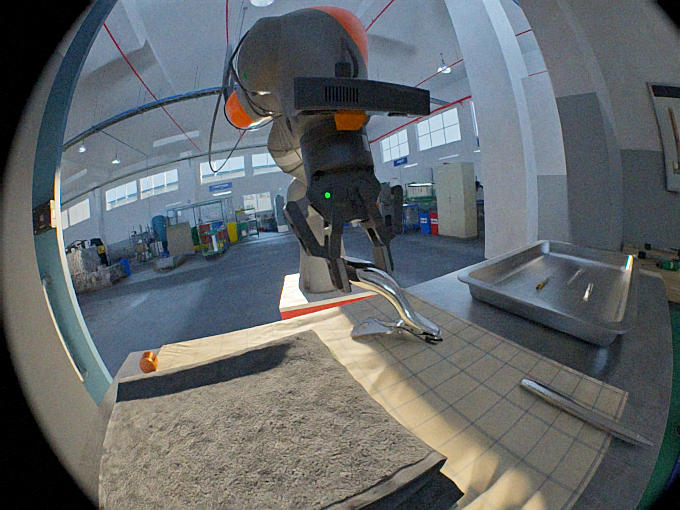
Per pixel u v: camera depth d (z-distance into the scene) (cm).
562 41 26.9
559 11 21.5
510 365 17.3
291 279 100.5
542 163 265.7
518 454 8.8
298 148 62.0
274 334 27.1
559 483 5.3
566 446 7.6
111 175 774.6
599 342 14.8
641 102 40.1
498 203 318.1
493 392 14.8
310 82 12.8
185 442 7.6
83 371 19.9
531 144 265.9
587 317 15.7
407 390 16.9
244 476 6.7
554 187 258.5
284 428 10.6
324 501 6.1
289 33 15.3
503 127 273.1
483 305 29.5
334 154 20.3
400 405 15.4
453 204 513.4
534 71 482.1
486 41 232.2
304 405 12.6
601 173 33.3
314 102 13.6
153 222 867.7
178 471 5.3
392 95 16.2
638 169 56.8
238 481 6.3
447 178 510.7
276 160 63.8
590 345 15.8
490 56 240.5
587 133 33.4
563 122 38.0
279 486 6.6
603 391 10.0
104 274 357.9
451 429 12.4
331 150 20.3
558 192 254.6
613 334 13.6
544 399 12.1
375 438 9.9
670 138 31.5
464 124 827.4
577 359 14.9
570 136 37.7
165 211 980.4
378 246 26.0
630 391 8.2
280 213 1118.7
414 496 6.6
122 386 9.5
